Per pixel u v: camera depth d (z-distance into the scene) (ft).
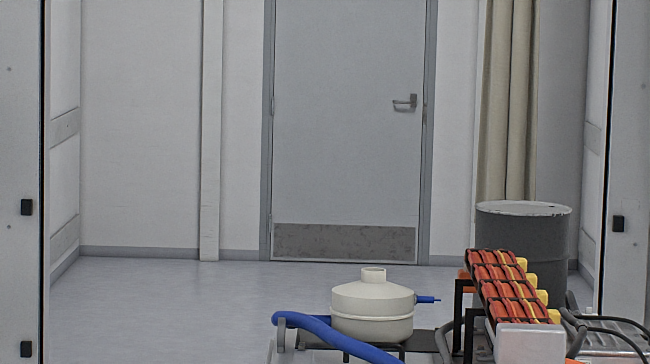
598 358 8.209
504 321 7.522
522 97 31.597
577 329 8.273
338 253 34.034
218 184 33.696
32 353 20.427
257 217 33.971
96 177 33.910
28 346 20.316
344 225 33.958
